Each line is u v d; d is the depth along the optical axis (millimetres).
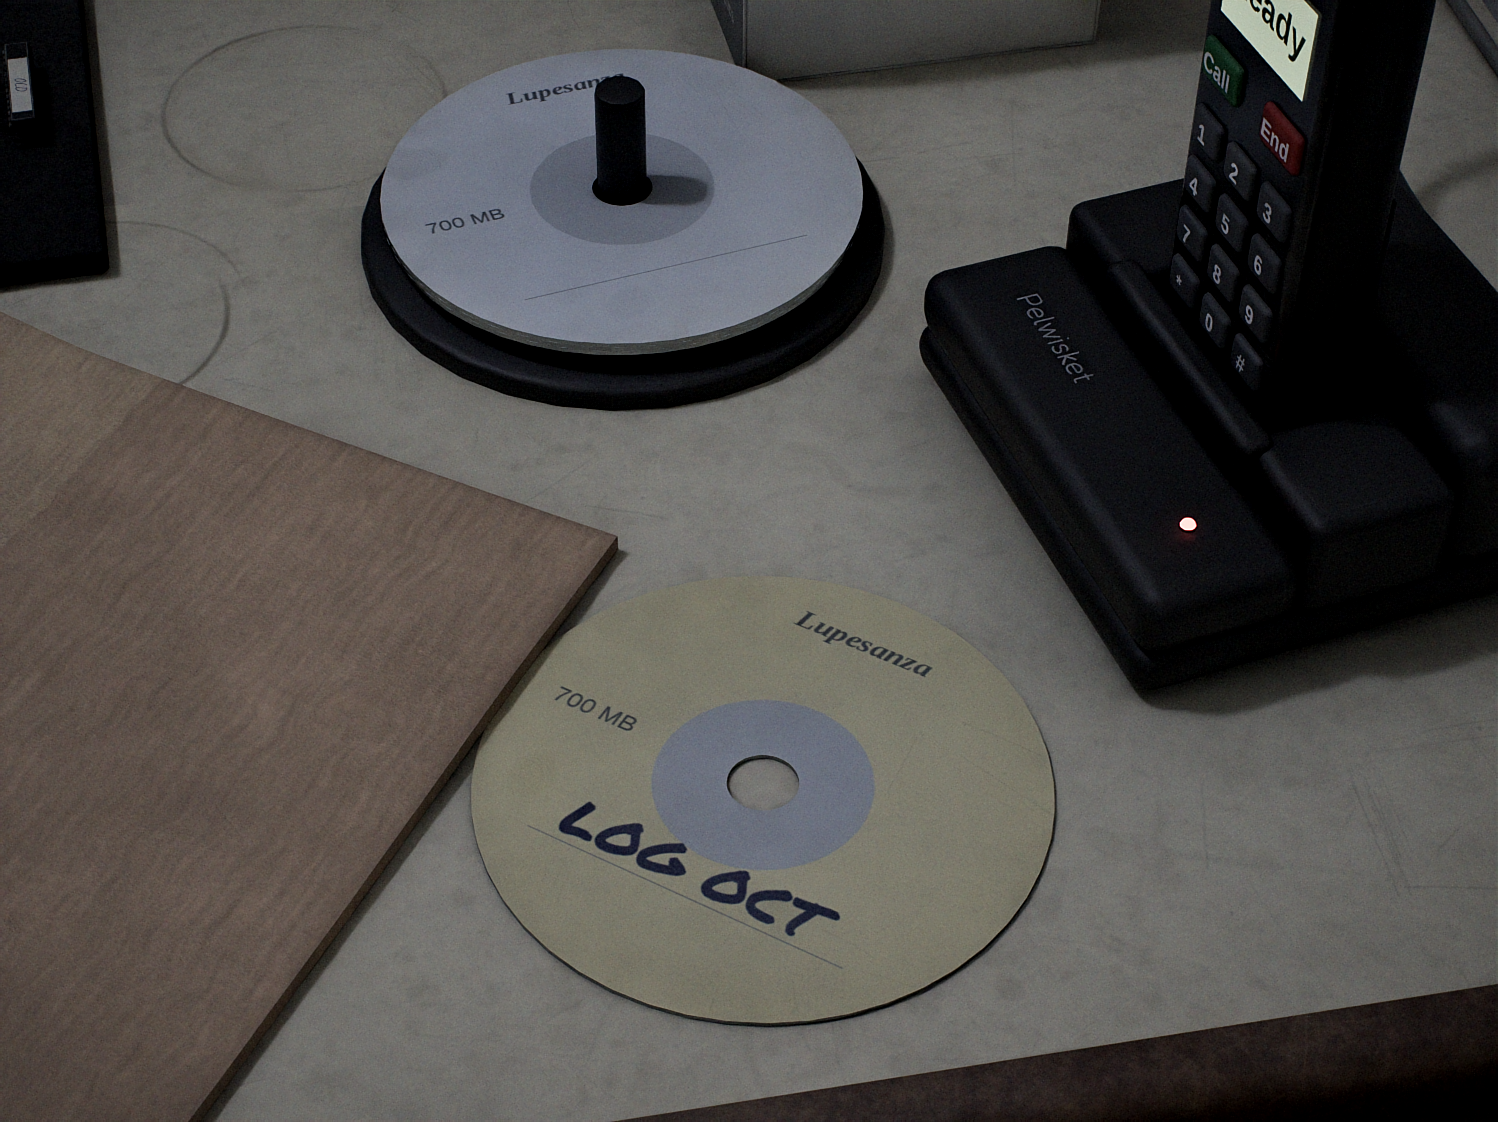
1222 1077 518
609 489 628
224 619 592
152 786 558
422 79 742
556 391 645
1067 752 573
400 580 601
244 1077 514
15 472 624
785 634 595
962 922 540
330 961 533
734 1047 520
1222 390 591
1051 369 614
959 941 536
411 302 665
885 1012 526
